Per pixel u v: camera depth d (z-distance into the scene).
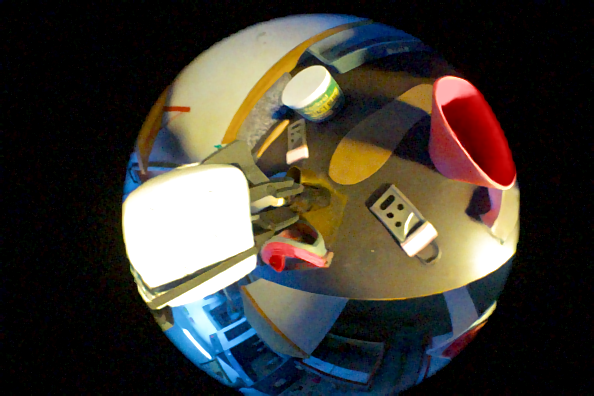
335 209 0.199
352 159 0.169
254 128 0.284
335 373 0.518
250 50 0.092
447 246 0.108
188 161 0.401
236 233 0.069
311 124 0.203
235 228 0.067
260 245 0.122
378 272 0.169
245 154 0.071
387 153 0.141
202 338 1.073
